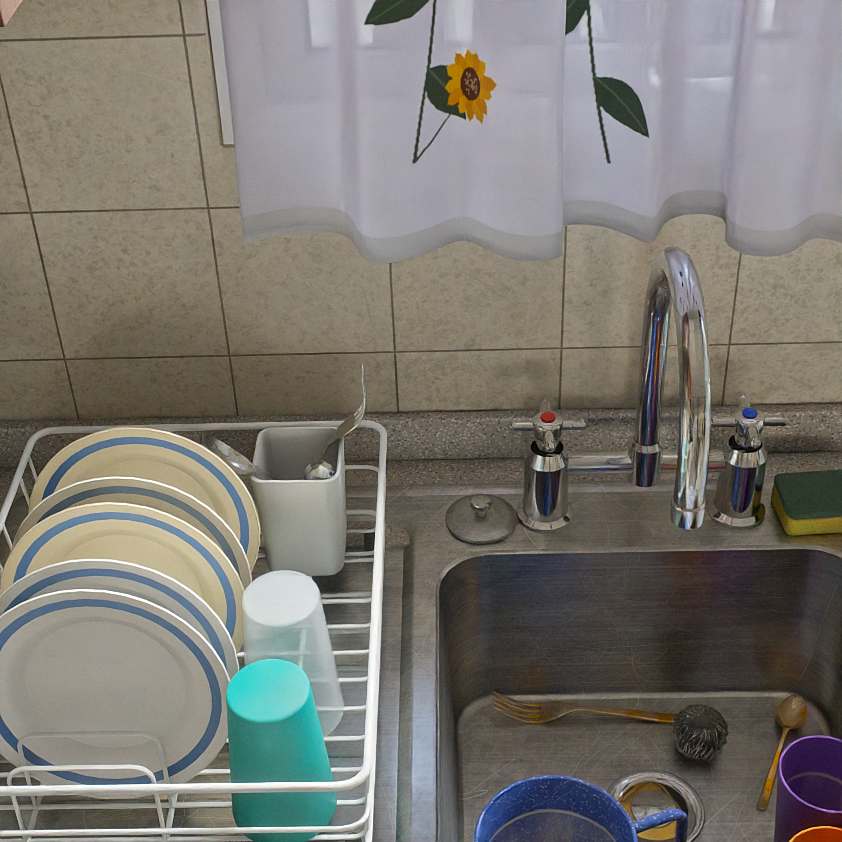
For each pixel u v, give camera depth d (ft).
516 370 4.332
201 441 3.639
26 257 4.099
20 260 4.105
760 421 3.967
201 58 3.720
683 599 4.200
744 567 4.128
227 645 3.234
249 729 3.017
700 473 3.237
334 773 3.488
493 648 4.316
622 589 4.180
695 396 3.171
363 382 3.727
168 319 4.228
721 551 4.095
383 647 3.834
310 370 4.339
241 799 3.178
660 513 4.219
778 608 4.215
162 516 3.296
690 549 4.096
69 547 3.379
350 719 3.629
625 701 4.394
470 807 4.084
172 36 3.682
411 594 3.972
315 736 3.119
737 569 4.133
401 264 4.103
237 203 3.984
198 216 4.011
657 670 4.363
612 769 4.180
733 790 4.102
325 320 4.225
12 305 4.202
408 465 4.462
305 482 3.700
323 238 4.051
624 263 4.094
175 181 3.943
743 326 4.225
